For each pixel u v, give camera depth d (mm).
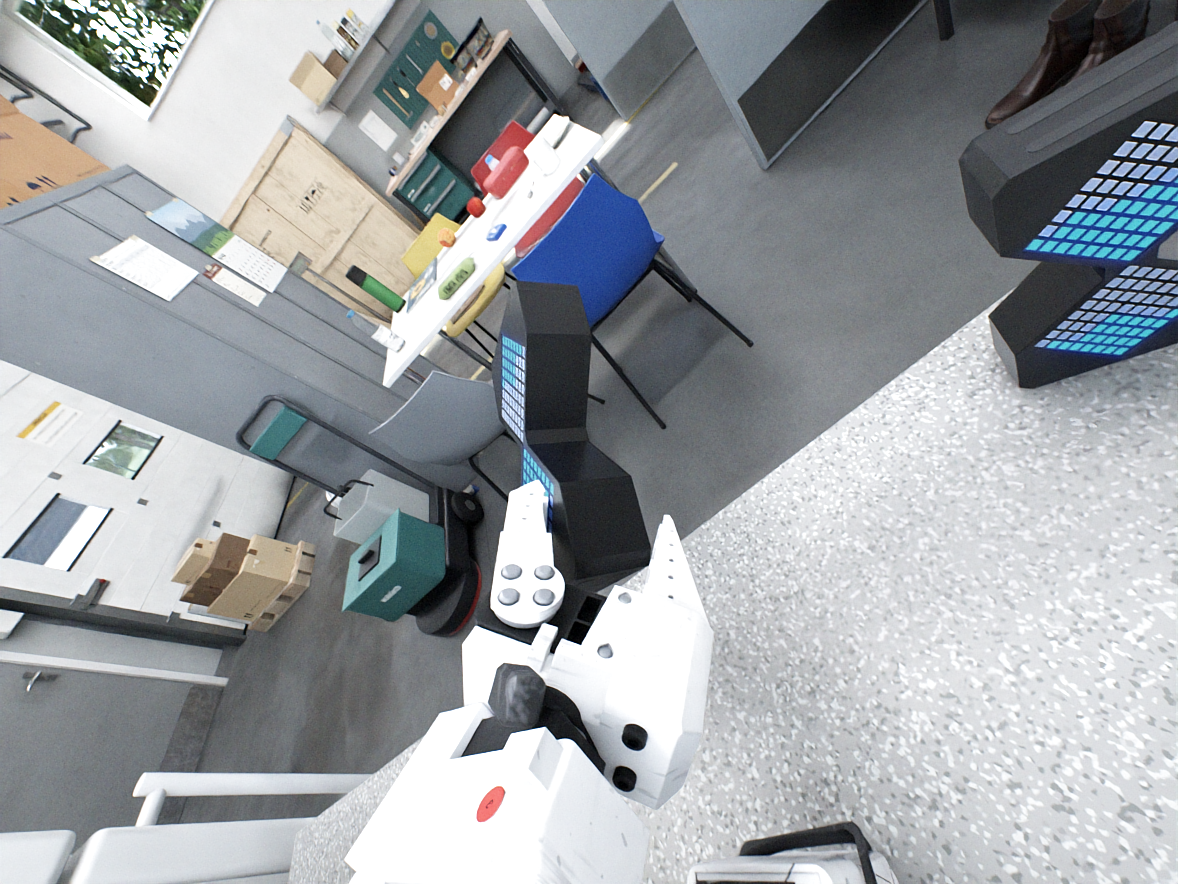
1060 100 173
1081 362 247
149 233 1848
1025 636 222
